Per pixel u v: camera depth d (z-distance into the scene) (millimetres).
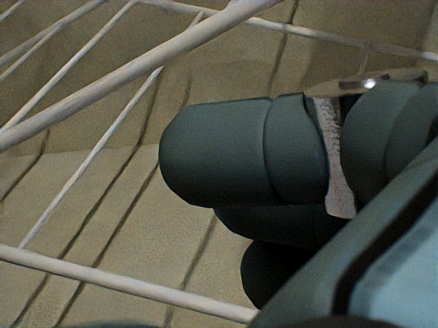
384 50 1163
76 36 1384
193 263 1097
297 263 130
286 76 1320
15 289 1146
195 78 1366
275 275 131
